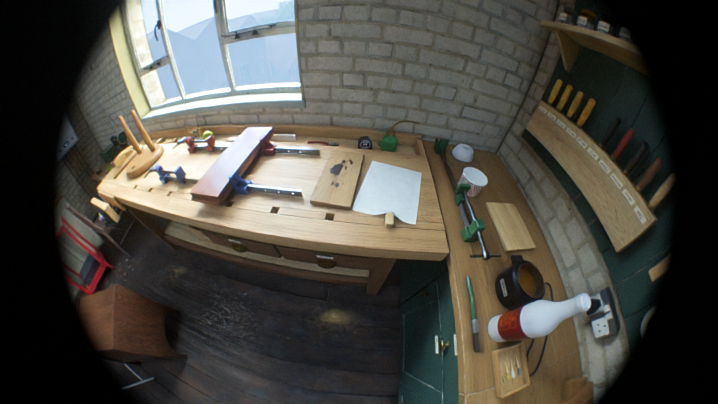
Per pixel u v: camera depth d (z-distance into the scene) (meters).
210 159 0.741
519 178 0.784
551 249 0.540
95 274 0.638
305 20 0.583
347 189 0.636
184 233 1.132
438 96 0.804
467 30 0.555
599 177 0.315
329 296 1.190
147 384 0.399
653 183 0.139
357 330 1.048
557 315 0.206
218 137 0.968
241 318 0.998
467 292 0.450
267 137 0.786
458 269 0.499
